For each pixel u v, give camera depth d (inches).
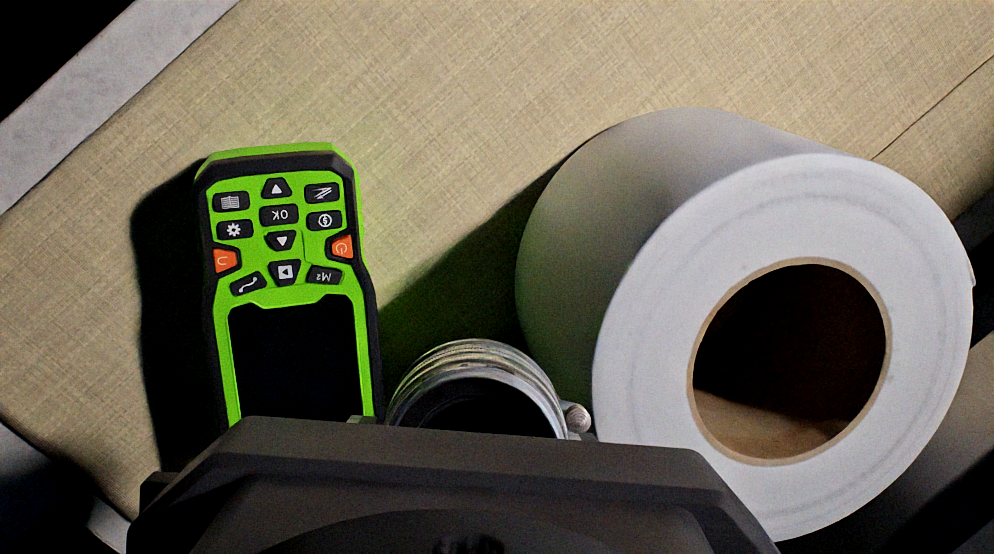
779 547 16.55
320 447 6.72
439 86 15.41
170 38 14.32
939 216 13.29
